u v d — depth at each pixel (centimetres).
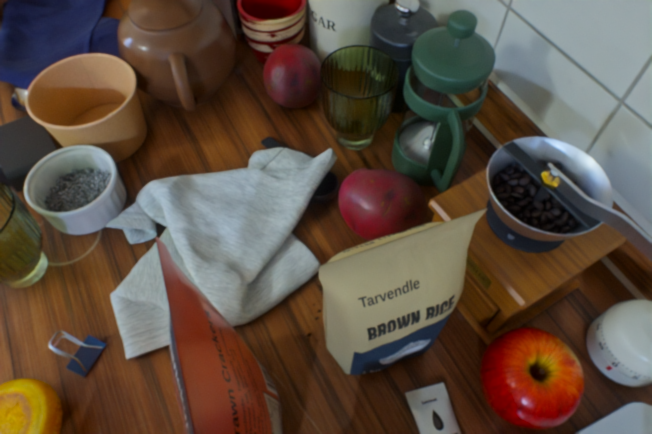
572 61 44.8
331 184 53.9
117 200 51.2
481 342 45.0
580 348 44.7
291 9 64.1
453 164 44.6
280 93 56.5
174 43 52.7
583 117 46.2
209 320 30.1
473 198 41.7
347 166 56.1
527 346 37.9
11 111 60.9
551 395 36.2
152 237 50.8
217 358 28.3
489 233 39.9
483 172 43.2
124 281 46.5
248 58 66.1
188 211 49.4
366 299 32.1
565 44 44.7
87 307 47.0
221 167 56.1
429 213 52.6
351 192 47.4
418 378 43.3
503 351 38.3
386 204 45.5
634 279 47.1
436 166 51.4
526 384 36.4
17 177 51.9
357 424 41.3
